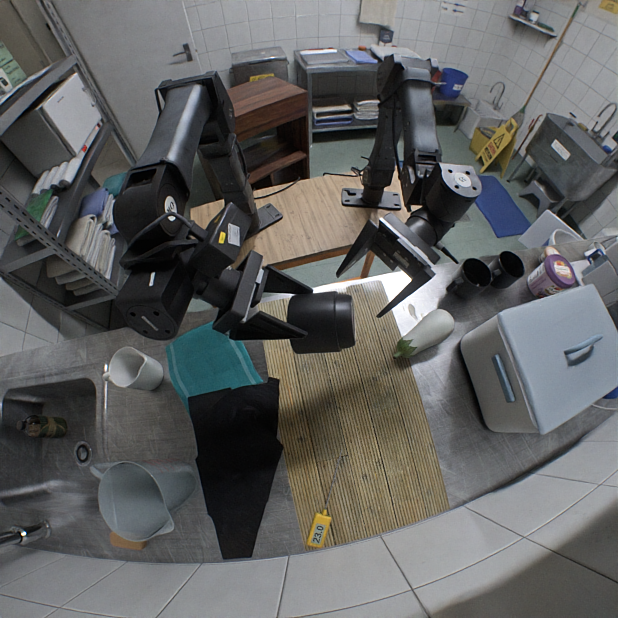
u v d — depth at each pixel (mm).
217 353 614
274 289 387
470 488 472
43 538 393
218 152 434
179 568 390
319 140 2405
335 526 455
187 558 418
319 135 2446
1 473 459
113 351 619
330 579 324
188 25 1291
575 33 1130
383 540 422
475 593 203
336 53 1772
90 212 1128
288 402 569
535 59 1592
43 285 1000
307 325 345
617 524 184
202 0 1277
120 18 1081
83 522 428
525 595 166
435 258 336
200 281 297
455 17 1577
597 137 1366
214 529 451
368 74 2136
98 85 1463
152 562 407
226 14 1424
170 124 255
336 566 362
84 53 1182
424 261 330
